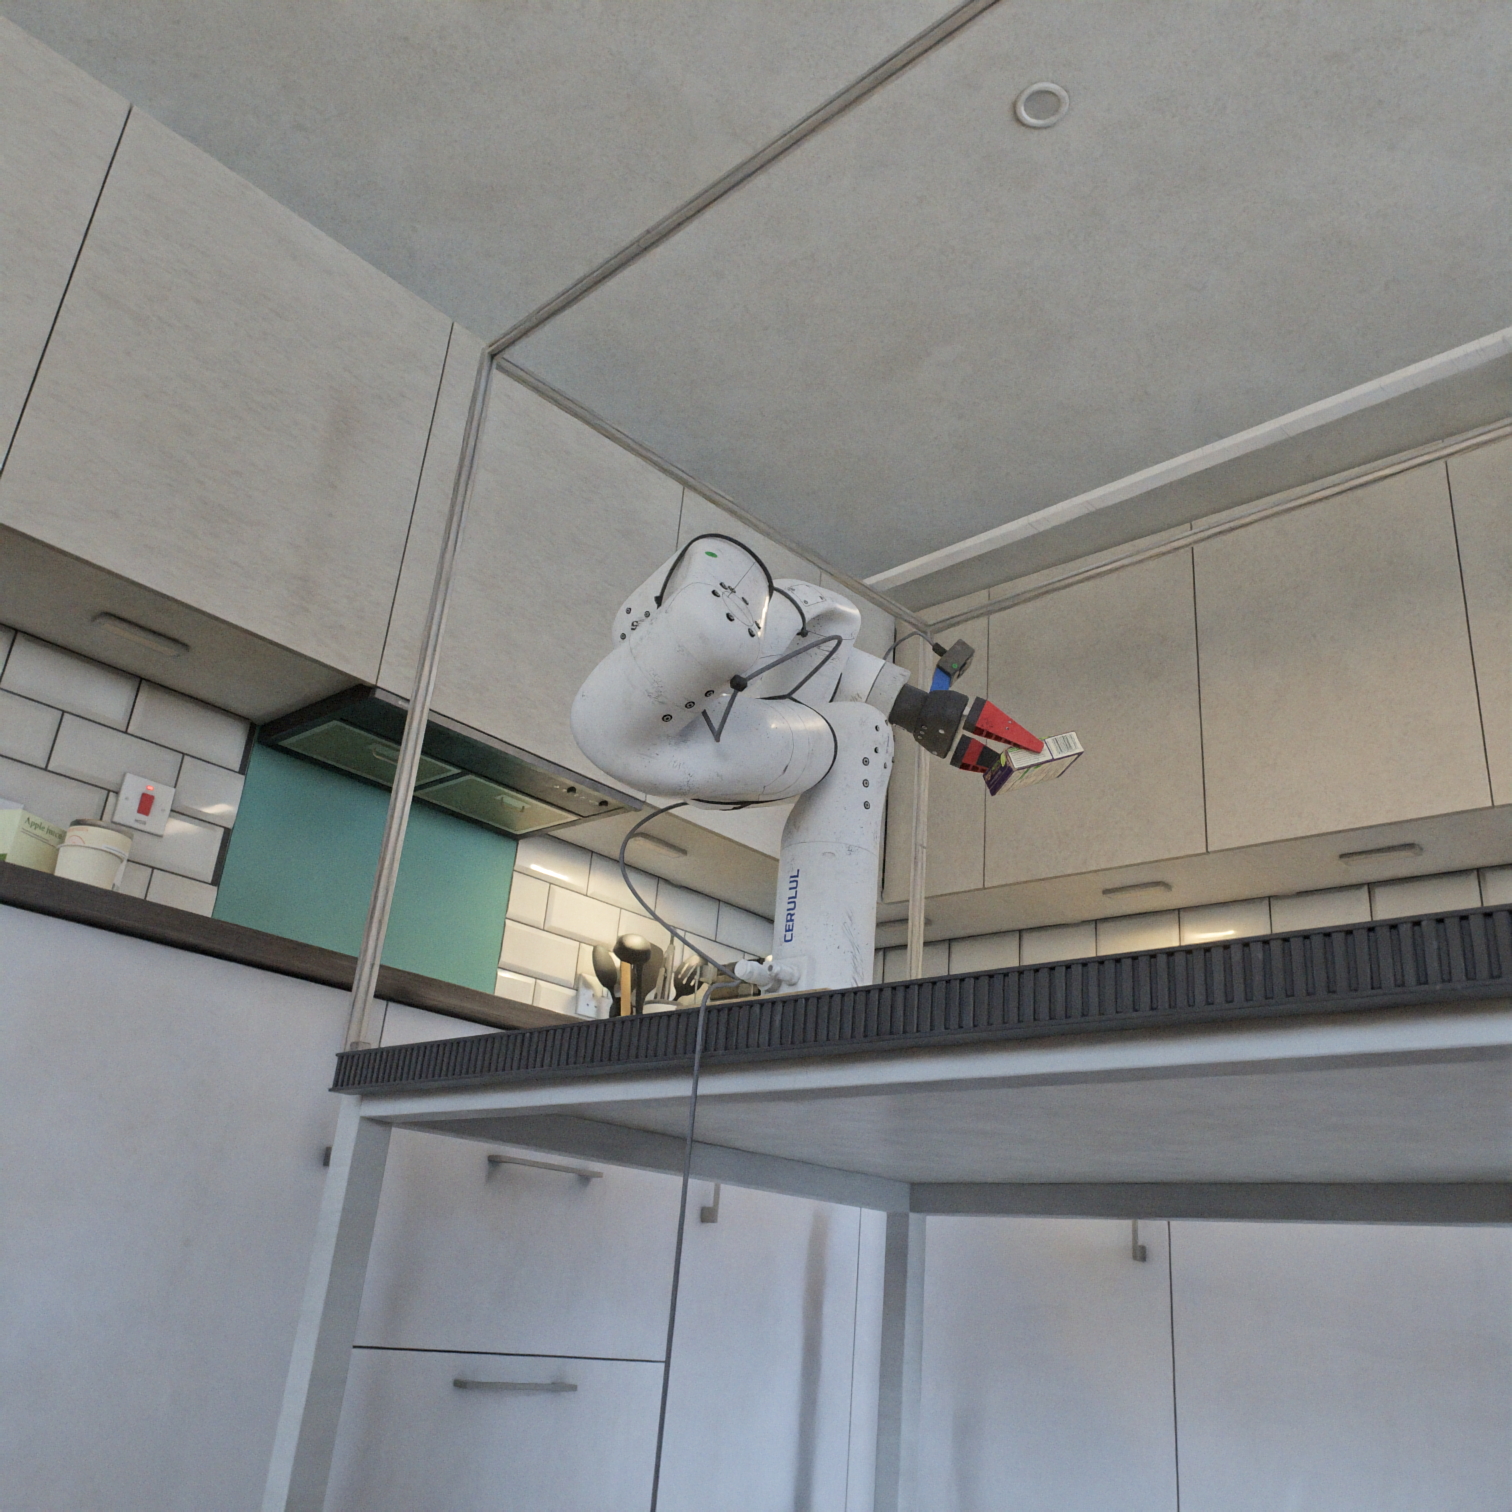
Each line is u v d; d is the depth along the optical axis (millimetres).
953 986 962
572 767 2441
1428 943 743
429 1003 1843
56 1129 1481
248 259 2145
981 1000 941
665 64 2212
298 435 2148
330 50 2241
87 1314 1466
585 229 2569
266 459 2095
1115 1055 899
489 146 2401
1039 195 2401
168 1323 1527
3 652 2113
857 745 1275
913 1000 984
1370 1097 1172
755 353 2861
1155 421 2961
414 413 2334
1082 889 2906
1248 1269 2048
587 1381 1938
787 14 2109
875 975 3491
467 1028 1907
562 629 2492
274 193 2549
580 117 2326
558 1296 1930
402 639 2218
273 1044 1687
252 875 2347
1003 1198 2089
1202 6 2038
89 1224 1486
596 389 3019
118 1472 1457
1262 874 2719
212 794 2320
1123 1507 2052
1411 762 2358
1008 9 2069
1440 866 2590
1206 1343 2052
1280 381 2806
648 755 1074
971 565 3581
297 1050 1710
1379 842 2499
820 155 2359
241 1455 1557
